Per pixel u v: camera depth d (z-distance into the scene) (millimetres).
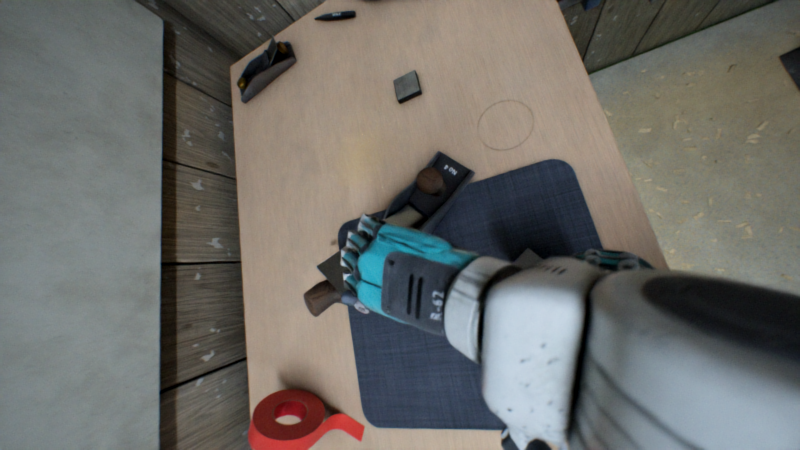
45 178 331
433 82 405
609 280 73
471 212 354
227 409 464
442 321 114
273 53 510
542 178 325
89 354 325
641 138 994
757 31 907
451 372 337
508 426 120
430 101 402
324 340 419
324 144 474
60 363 304
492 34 378
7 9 339
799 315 52
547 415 78
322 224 452
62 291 319
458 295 100
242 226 530
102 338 339
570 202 310
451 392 333
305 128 498
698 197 909
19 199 308
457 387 331
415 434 346
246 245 518
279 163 513
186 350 432
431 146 392
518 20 366
